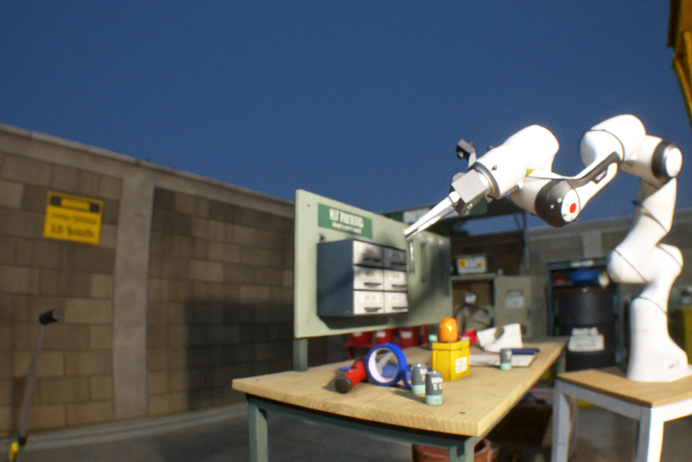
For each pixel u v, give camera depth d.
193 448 2.350
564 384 1.078
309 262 1.132
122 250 2.938
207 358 3.472
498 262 6.562
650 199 0.872
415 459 1.319
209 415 3.165
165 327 3.175
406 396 0.760
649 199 0.874
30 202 2.363
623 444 1.993
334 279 1.103
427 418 0.606
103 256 2.804
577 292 3.212
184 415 3.102
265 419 0.918
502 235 6.571
